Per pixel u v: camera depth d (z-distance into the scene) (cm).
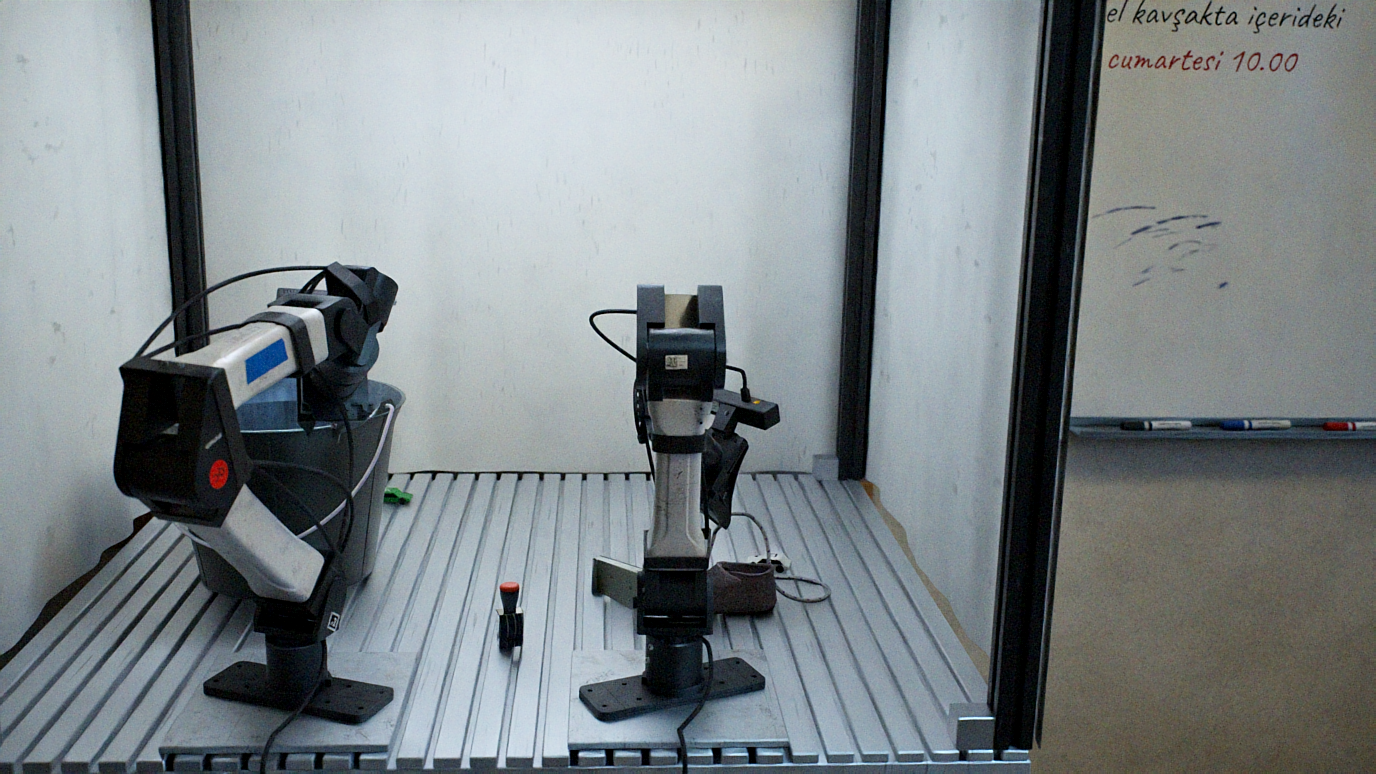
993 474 160.8
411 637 165.4
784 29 220.0
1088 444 253.5
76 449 180.2
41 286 170.1
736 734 141.0
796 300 230.6
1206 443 255.1
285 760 135.9
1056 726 266.4
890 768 140.3
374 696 145.5
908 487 205.7
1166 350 248.8
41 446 171.2
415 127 220.1
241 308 224.6
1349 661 267.7
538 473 247.2
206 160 218.9
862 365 228.3
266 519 135.1
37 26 167.5
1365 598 264.8
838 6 219.1
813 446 235.8
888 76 218.1
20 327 163.6
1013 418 135.1
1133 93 237.5
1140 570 260.1
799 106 223.0
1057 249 129.6
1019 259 151.0
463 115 219.5
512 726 143.6
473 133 220.3
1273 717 269.4
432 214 223.7
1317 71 238.9
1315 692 268.8
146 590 178.2
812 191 226.1
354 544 179.1
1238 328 248.8
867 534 205.9
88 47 182.9
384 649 161.8
